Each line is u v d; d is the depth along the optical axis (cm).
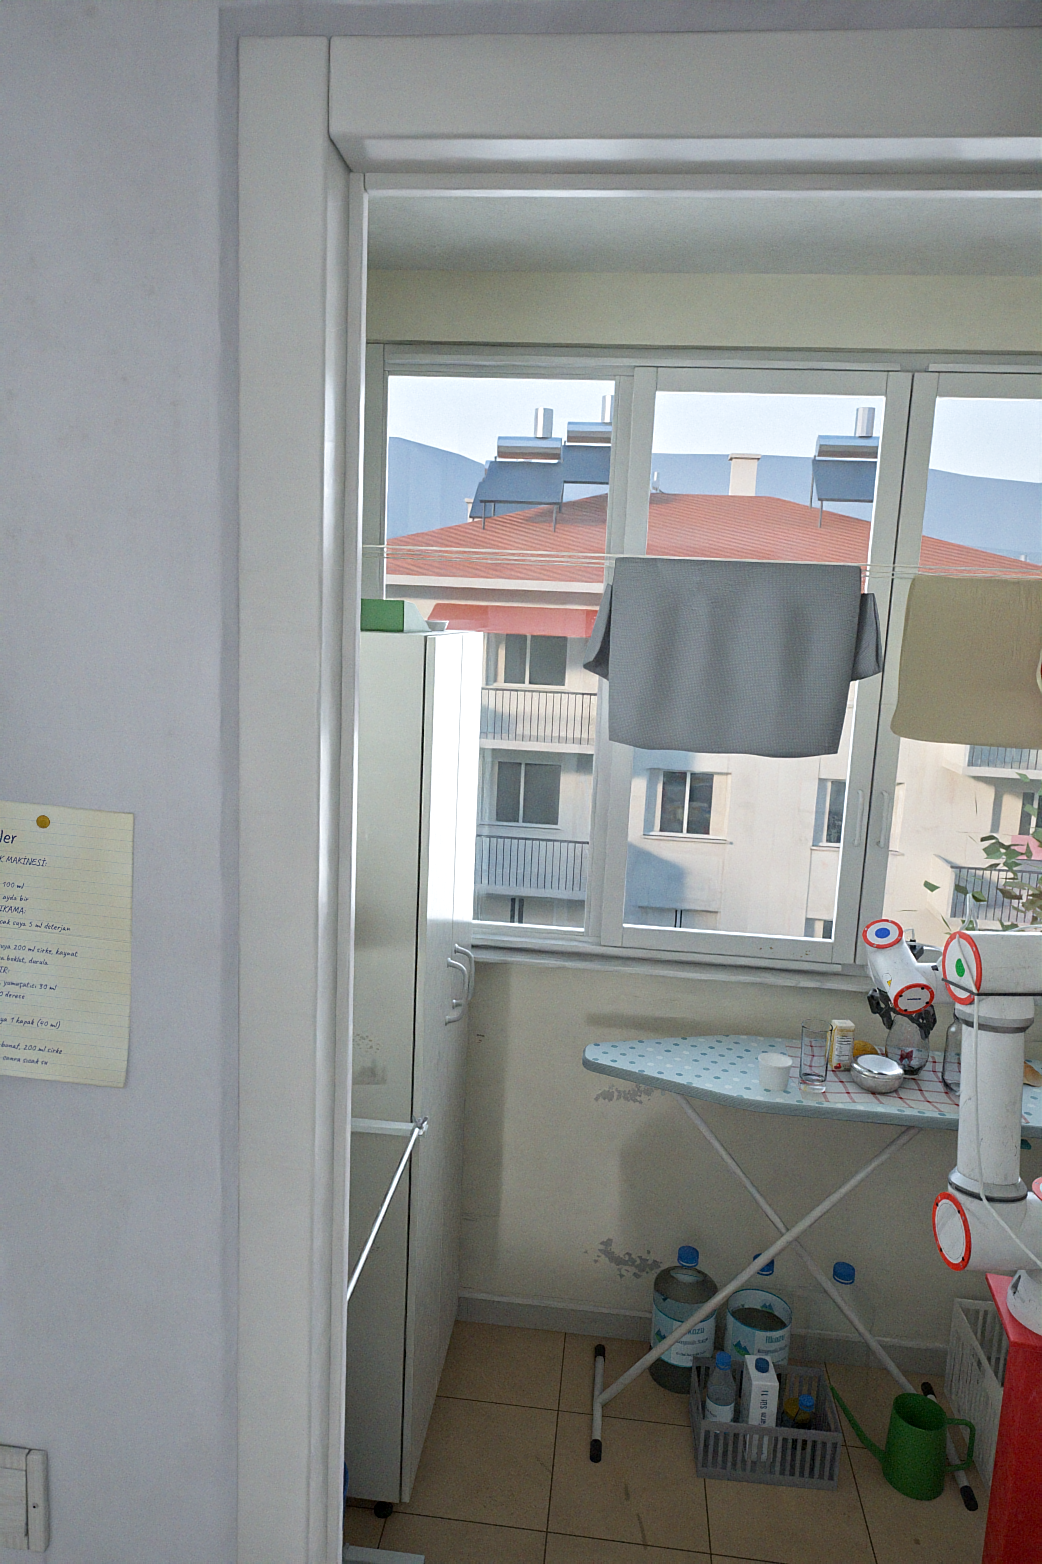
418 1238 203.9
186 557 69.0
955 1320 252.8
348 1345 207.4
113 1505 81.2
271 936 75.7
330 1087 81.6
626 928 254.8
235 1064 77.4
